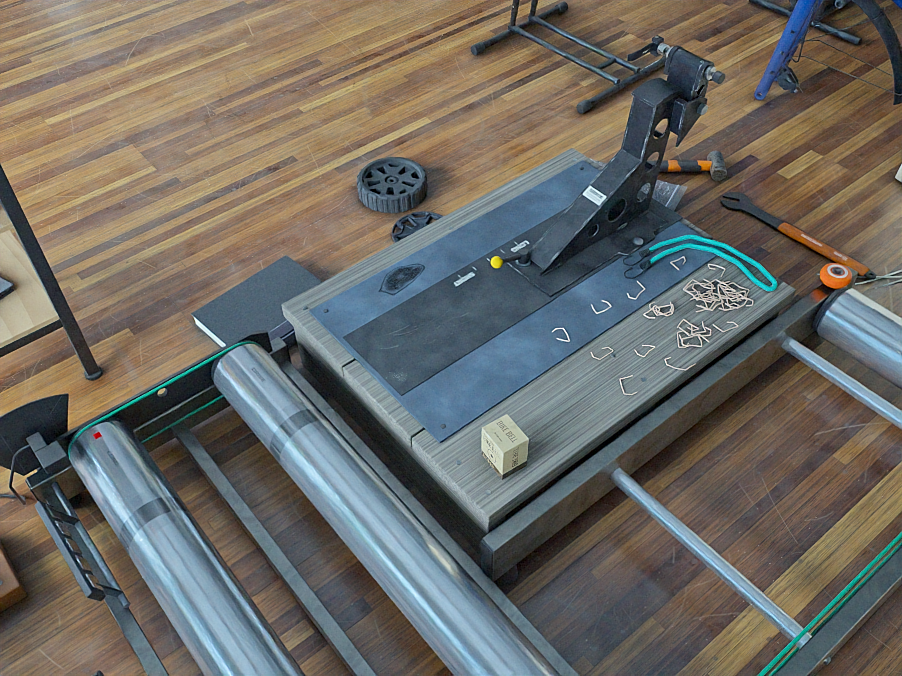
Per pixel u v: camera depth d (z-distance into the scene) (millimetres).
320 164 2309
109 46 2750
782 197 2171
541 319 1664
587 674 1389
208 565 1341
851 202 2152
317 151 2348
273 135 2403
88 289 2010
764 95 2441
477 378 1570
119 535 1413
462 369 1585
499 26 2774
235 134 2411
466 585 1309
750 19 2765
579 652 1413
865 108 2421
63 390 1809
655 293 1703
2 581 1478
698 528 1559
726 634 1427
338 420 1665
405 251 1809
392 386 1560
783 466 1642
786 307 1918
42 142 2408
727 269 1749
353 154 2335
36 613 1481
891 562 1348
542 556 1529
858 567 1501
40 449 1467
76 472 1577
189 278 2027
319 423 1517
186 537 1372
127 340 1900
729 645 1415
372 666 1406
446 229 1852
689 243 1785
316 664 1410
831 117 2396
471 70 2603
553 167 1987
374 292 1724
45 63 2690
